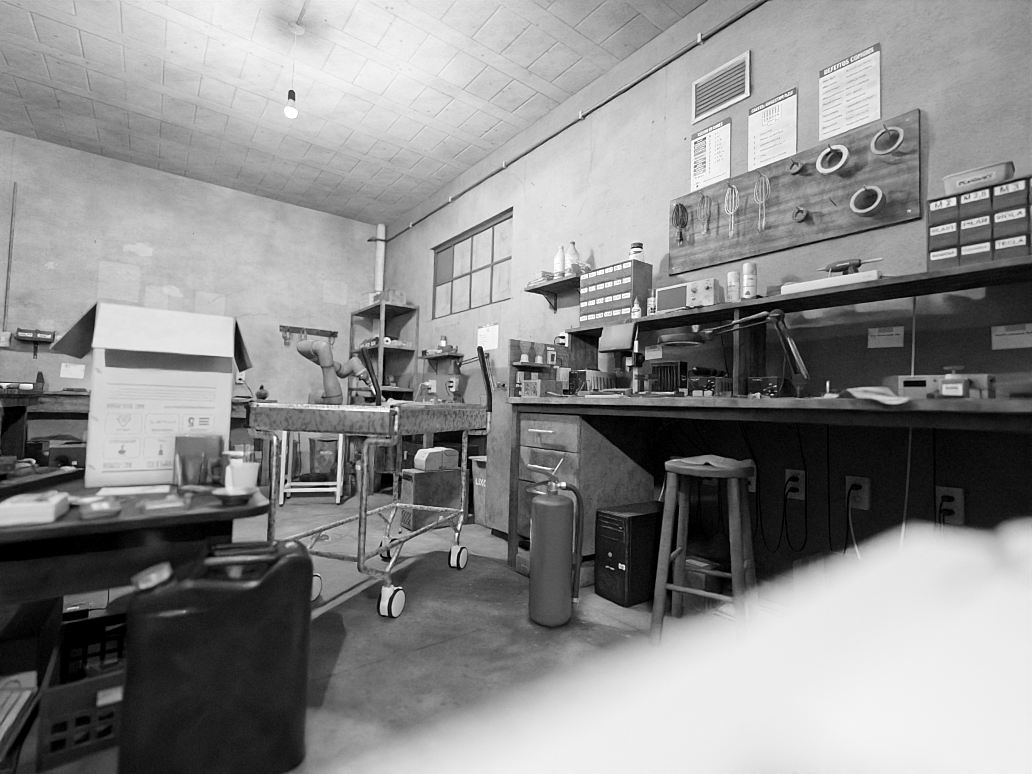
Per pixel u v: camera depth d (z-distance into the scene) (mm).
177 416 1426
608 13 2588
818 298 1773
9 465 1240
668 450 2539
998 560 186
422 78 3149
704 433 2381
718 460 1742
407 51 2911
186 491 1269
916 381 1538
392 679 1419
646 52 2790
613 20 2634
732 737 84
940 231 1525
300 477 4779
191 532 1139
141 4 2621
